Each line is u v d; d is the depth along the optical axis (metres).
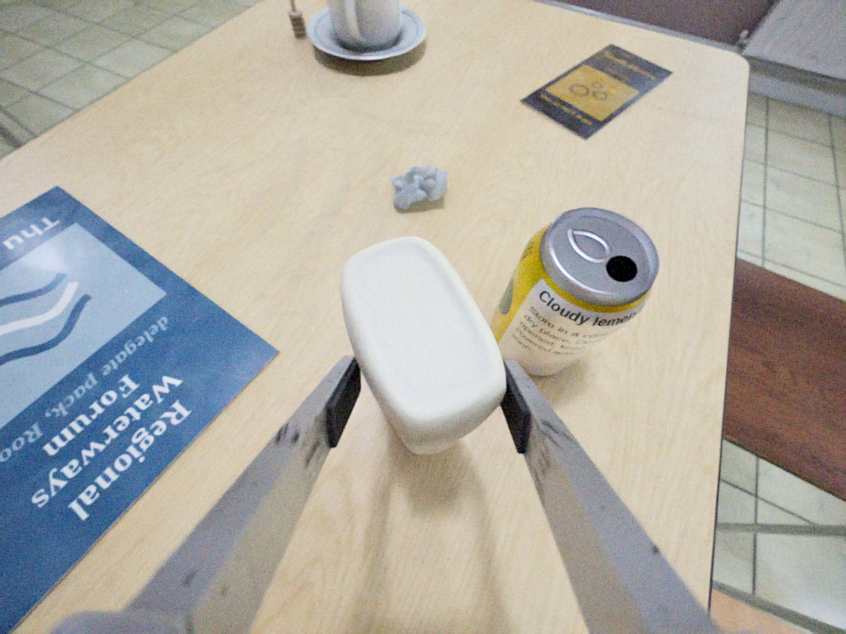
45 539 0.187
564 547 0.061
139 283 0.263
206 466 0.209
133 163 0.328
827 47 1.474
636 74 0.426
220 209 0.304
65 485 0.199
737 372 0.557
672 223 0.314
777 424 0.519
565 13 0.500
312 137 0.354
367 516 0.199
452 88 0.403
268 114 0.369
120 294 0.258
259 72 0.405
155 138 0.345
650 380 0.243
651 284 0.144
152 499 0.200
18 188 0.308
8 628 0.170
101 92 1.569
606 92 0.406
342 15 0.383
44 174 0.317
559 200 0.323
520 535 0.197
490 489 0.208
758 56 1.586
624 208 0.321
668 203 0.326
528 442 0.085
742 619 0.409
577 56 0.445
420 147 0.352
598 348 0.254
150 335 0.244
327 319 0.257
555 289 0.150
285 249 0.286
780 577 0.797
